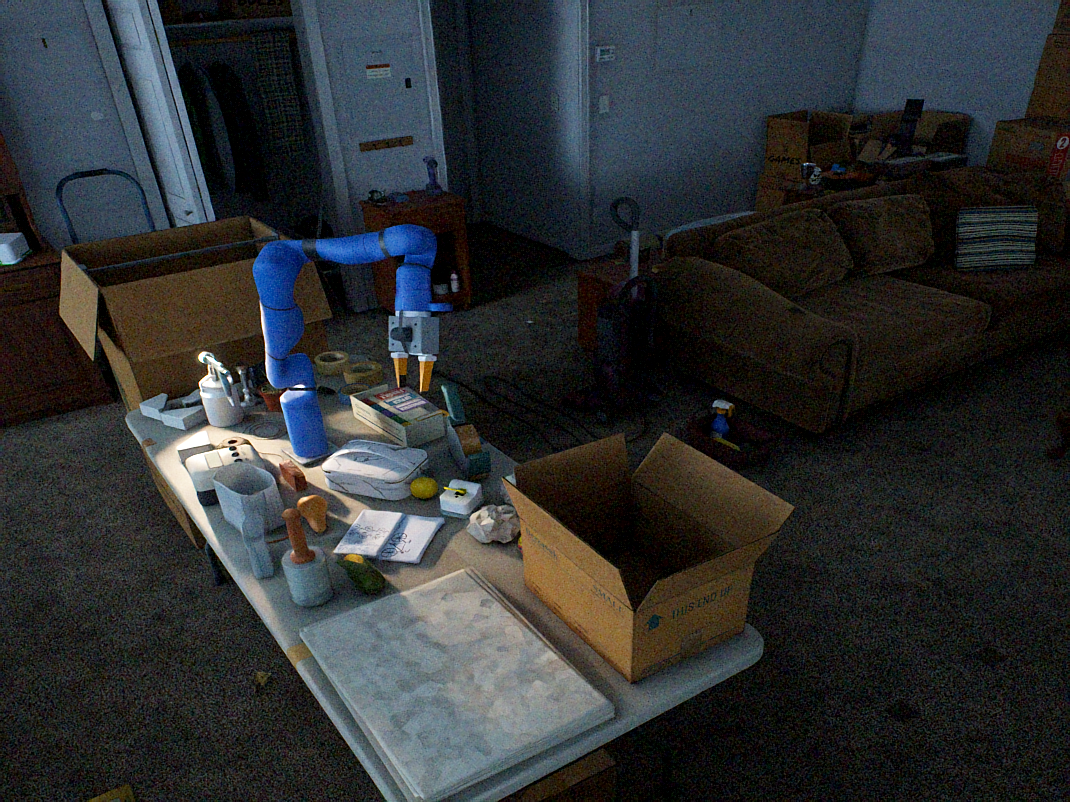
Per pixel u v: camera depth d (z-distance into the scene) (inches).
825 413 138.97
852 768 87.92
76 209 162.25
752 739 91.65
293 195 207.05
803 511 127.40
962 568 114.93
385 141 186.67
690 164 235.69
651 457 72.93
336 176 184.75
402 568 76.59
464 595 71.24
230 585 117.15
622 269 168.38
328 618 69.38
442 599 70.90
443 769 56.22
